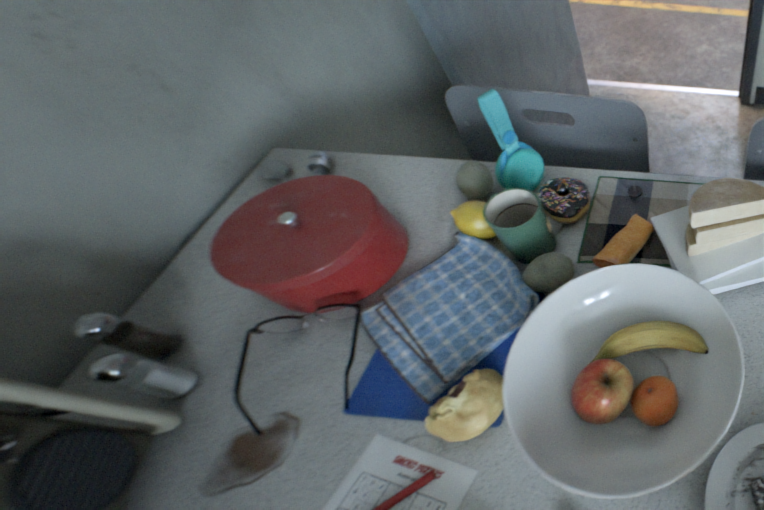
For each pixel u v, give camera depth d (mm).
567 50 1706
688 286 551
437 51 1029
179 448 483
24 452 374
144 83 592
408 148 1121
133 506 451
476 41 1132
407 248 646
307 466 482
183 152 640
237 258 523
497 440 511
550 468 424
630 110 785
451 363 542
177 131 632
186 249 623
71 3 520
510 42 1293
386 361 549
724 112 2028
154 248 613
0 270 479
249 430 498
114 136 565
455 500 473
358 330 574
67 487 395
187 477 469
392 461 490
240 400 515
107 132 558
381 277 602
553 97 773
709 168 1812
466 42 1092
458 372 539
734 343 507
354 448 495
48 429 392
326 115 875
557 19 1583
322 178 603
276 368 539
